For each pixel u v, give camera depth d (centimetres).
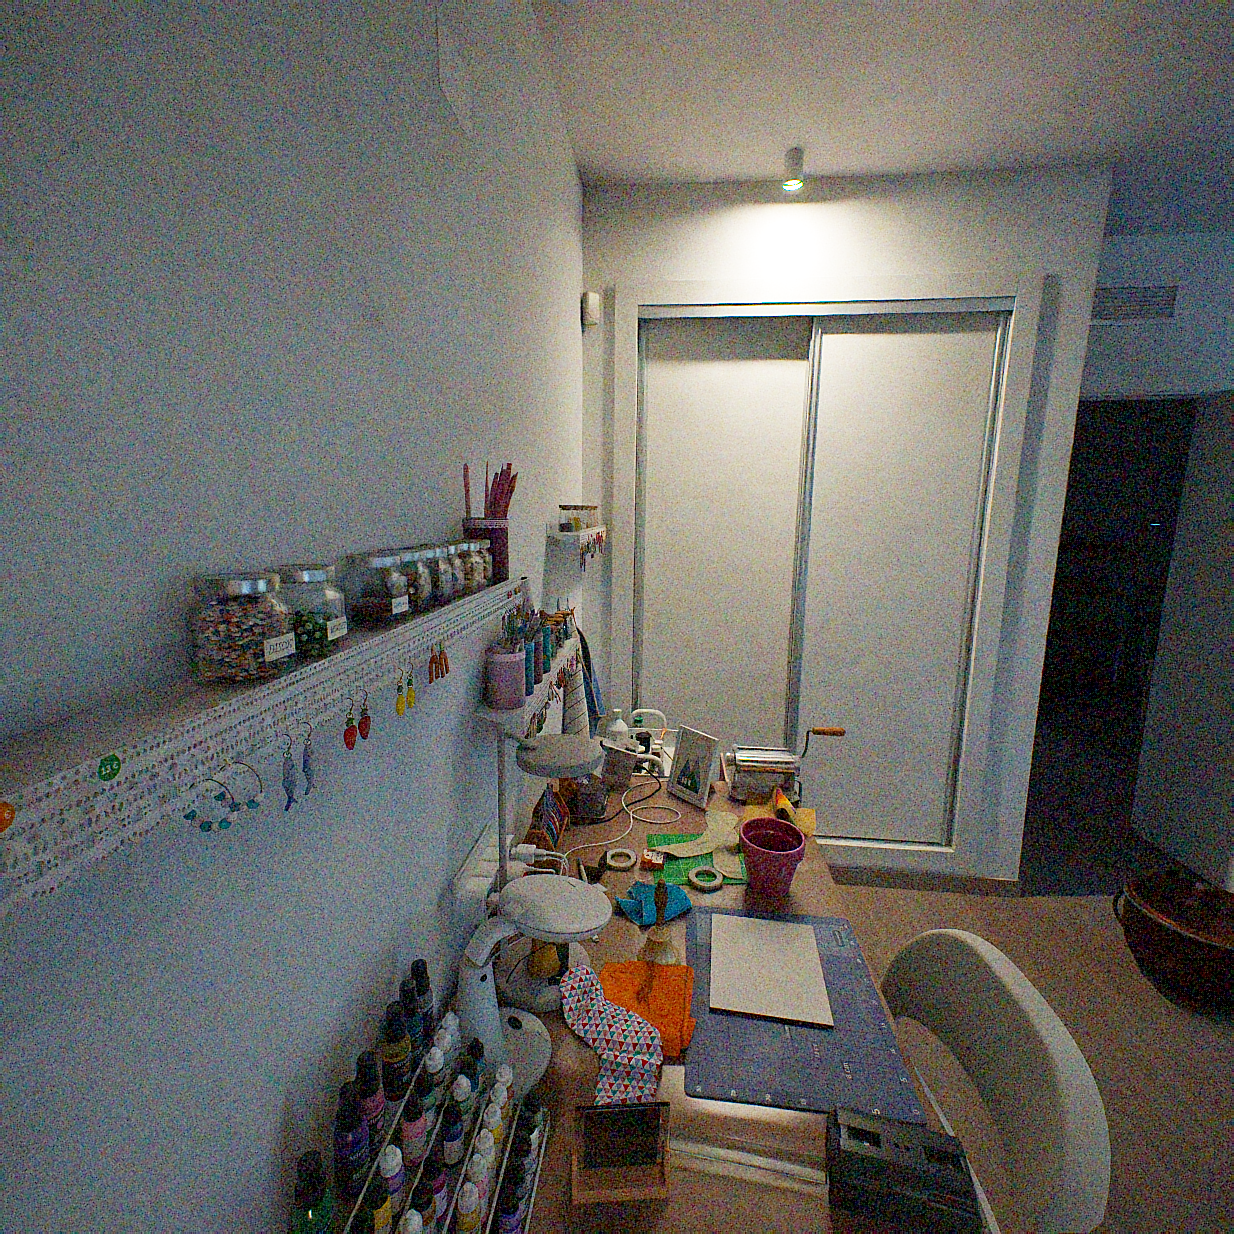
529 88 153.3
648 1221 77.2
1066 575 586.8
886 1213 75.8
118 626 43.3
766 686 268.2
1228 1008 205.0
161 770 34.6
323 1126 72.1
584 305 238.5
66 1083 41.2
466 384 112.2
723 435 253.2
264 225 57.4
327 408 68.0
